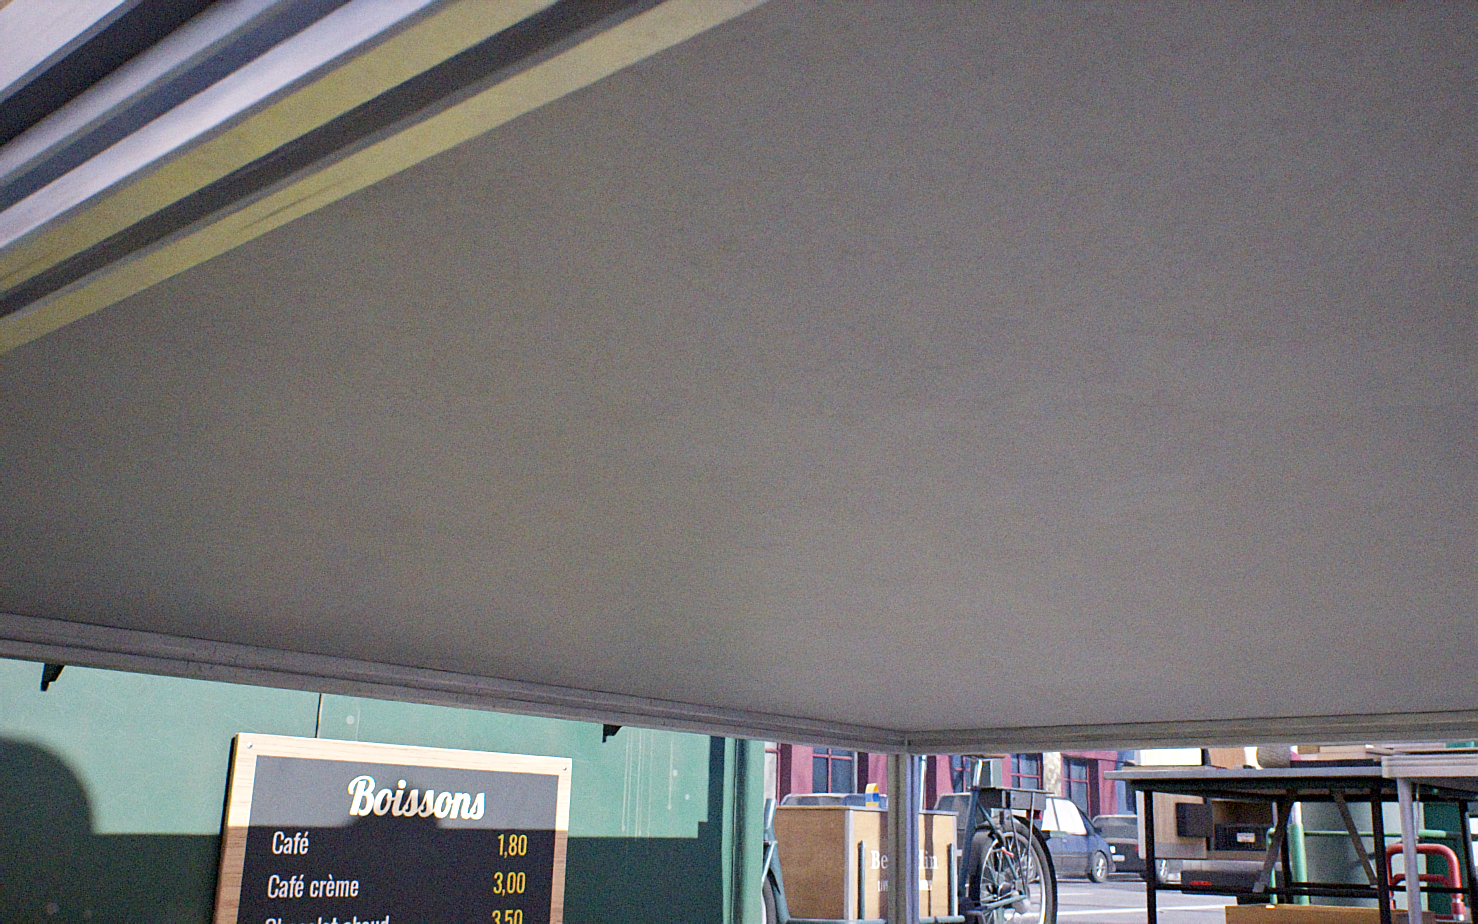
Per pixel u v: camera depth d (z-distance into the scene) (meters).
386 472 0.661
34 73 0.319
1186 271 0.412
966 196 0.367
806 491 0.679
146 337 0.487
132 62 0.307
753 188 0.366
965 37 0.295
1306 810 4.584
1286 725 1.729
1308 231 0.383
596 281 0.429
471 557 0.858
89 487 0.704
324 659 1.338
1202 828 8.492
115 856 1.586
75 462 0.656
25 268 0.342
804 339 0.474
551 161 0.354
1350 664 1.245
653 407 0.553
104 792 1.588
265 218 0.311
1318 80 0.309
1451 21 0.286
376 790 1.831
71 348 0.500
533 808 2.022
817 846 5.108
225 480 0.683
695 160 0.351
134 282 0.350
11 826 1.508
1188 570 0.847
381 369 0.515
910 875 2.033
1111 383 0.512
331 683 1.339
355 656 1.350
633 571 0.891
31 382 0.539
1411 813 2.485
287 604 1.051
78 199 0.310
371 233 0.399
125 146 0.299
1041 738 1.946
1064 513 0.711
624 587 0.948
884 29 0.293
